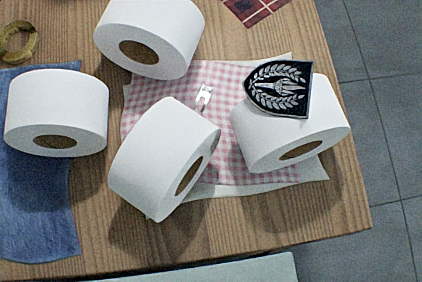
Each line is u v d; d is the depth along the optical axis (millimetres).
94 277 1177
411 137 1473
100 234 634
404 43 1584
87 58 718
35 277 613
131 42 667
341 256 1356
